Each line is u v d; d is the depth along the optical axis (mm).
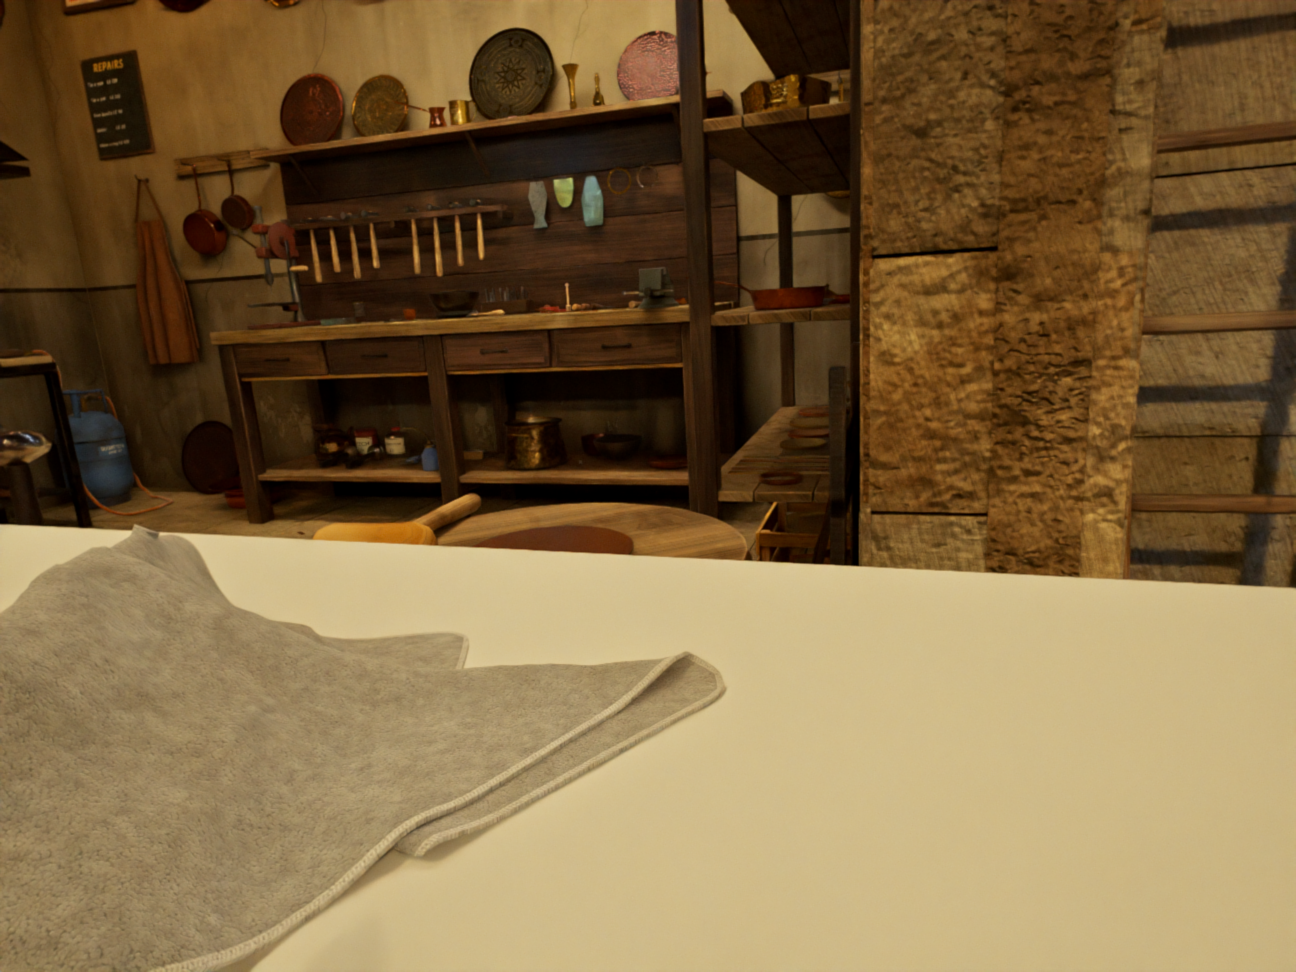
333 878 270
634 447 3402
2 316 4073
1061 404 928
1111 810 286
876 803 298
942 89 891
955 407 963
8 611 296
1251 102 1445
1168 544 1650
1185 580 1657
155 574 357
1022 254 904
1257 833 271
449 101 3481
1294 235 1473
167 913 233
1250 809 283
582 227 3574
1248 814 280
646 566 573
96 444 4198
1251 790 293
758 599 499
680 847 280
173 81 4024
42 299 4258
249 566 629
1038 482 955
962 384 955
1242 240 1495
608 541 992
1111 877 255
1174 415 1592
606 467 3402
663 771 325
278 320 4173
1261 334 1520
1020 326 922
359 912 259
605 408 3765
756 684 392
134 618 332
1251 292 1512
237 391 3599
